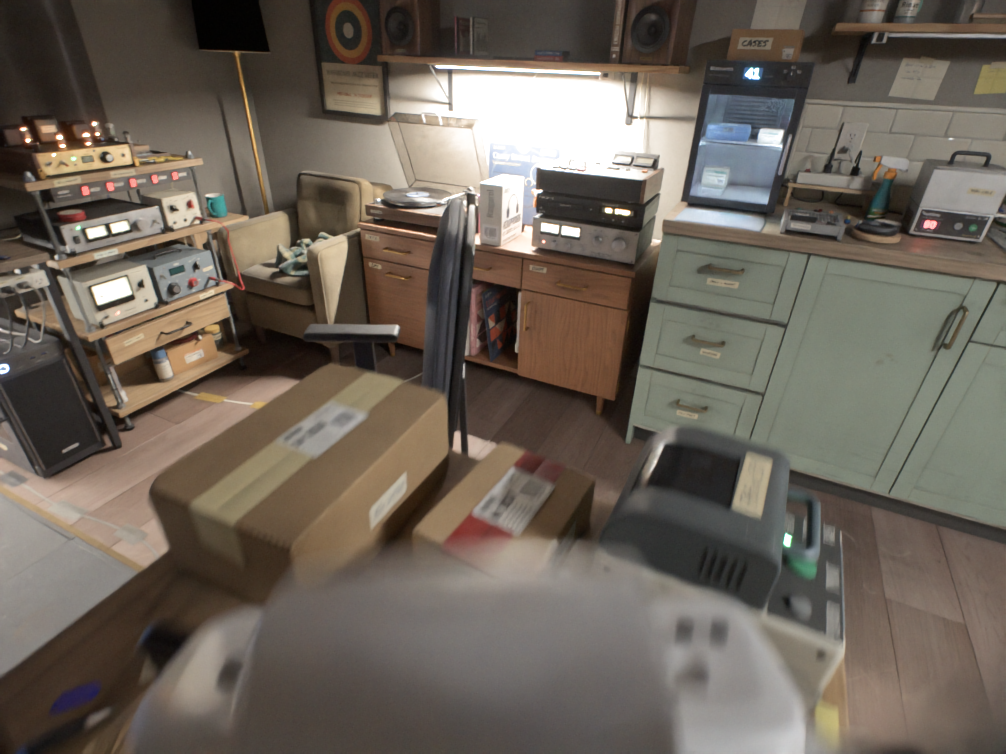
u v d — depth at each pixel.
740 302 1.657
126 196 2.372
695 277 1.688
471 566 0.088
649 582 0.406
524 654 0.077
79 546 1.585
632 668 0.078
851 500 1.859
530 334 2.168
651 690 0.077
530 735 0.075
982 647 1.392
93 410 2.178
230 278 2.480
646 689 0.077
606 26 1.971
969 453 1.570
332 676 0.076
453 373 0.929
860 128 1.770
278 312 2.470
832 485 1.864
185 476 0.458
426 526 0.481
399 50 2.126
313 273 2.231
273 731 0.075
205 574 0.481
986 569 1.614
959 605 1.501
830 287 1.535
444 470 0.629
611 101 2.075
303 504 0.435
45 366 1.719
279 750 0.074
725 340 1.735
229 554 0.441
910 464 1.652
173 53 2.407
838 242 1.462
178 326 2.132
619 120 2.093
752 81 1.545
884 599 1.512
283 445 0.498
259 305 2.507
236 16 2.326
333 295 2.313
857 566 1.611
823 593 0.390
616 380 2.089
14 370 1.647
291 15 2.505
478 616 0.079
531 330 2.157
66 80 2.008
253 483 0.453
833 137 1.821
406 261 2.276
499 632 0.078
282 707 0.075
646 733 0.076
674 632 0.184
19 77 1.924
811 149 1.863
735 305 1.668
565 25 2.028
